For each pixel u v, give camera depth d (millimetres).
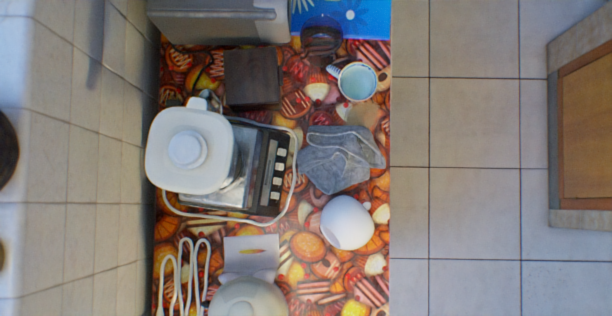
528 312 1982
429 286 1989
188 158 779
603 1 2052
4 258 665
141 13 1121
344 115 1180
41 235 723
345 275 1159
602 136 1633
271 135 1097
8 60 682
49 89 739
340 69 1186
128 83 1050
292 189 1165
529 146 2019
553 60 1977
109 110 955
